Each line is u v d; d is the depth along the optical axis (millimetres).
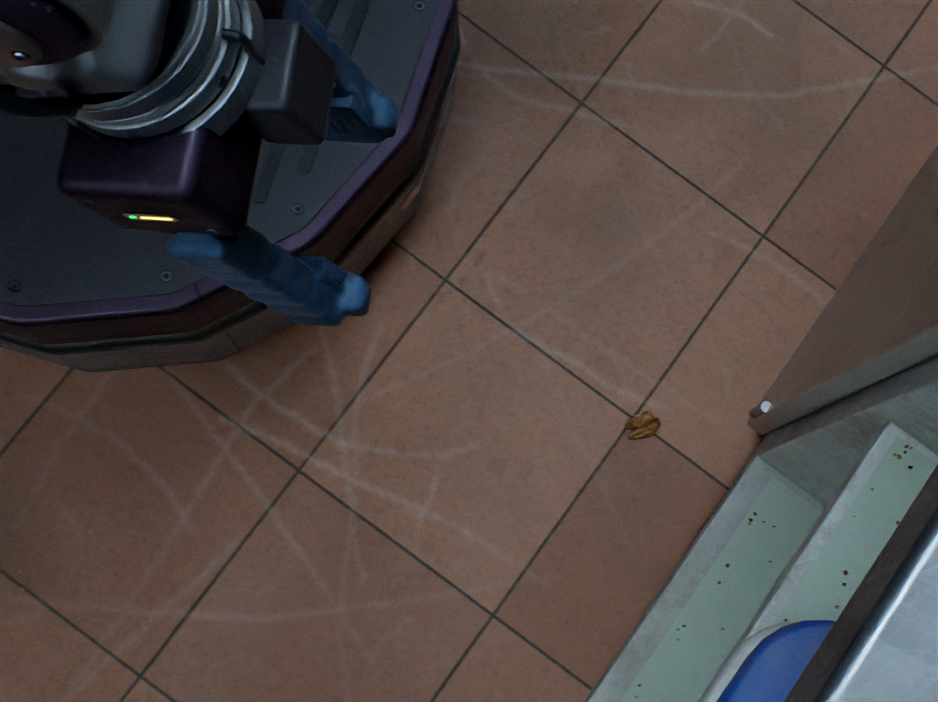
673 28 1423
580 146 1388
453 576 1295
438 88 1186
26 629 1245
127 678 1247
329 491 1297
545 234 1367
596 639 1299
